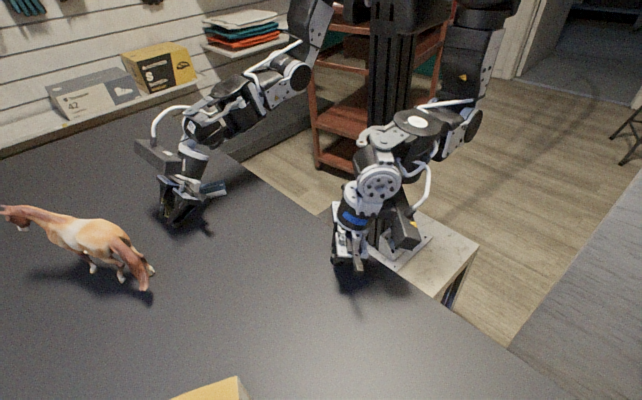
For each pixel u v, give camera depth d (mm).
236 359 439
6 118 1468
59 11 1436
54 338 475
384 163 375
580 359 798
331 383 410
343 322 472
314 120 1769
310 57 647
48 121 1473
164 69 1635
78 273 564
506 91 2789
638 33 3831
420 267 884
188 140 616
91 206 701
